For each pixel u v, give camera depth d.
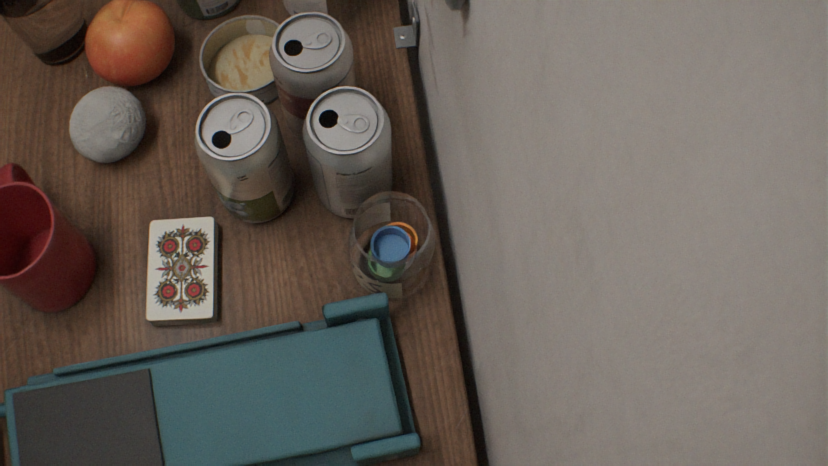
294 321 0.628
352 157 0.578
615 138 0.233
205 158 0.580
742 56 0.146
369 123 0.583
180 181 0.697
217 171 0.583
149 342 0.647
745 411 0.165
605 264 0.261
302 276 0.668
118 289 0.662
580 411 0.319
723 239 0.168
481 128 0.470
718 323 0.176
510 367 0.481
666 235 0.203
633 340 0.241
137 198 0.692
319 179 0.622
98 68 0.685
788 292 0.141
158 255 0.656
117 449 0.571
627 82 0.215
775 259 0.145
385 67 0.738
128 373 0.591
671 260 0.201
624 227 0.236
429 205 0.690
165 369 0.596
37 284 0.591
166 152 0.707
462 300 0.689
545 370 0.379
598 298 0.274
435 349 0.647
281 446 0.577
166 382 0.592
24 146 0.710
